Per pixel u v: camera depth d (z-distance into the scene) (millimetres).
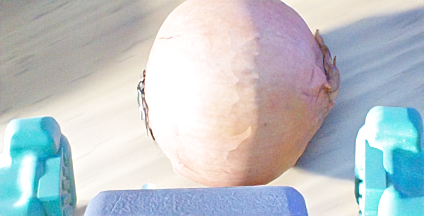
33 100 326
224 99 232
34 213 168
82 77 324
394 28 300
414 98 291
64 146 200
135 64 320
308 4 310
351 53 301
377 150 189
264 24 238
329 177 291
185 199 97
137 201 97
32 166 187
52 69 328
